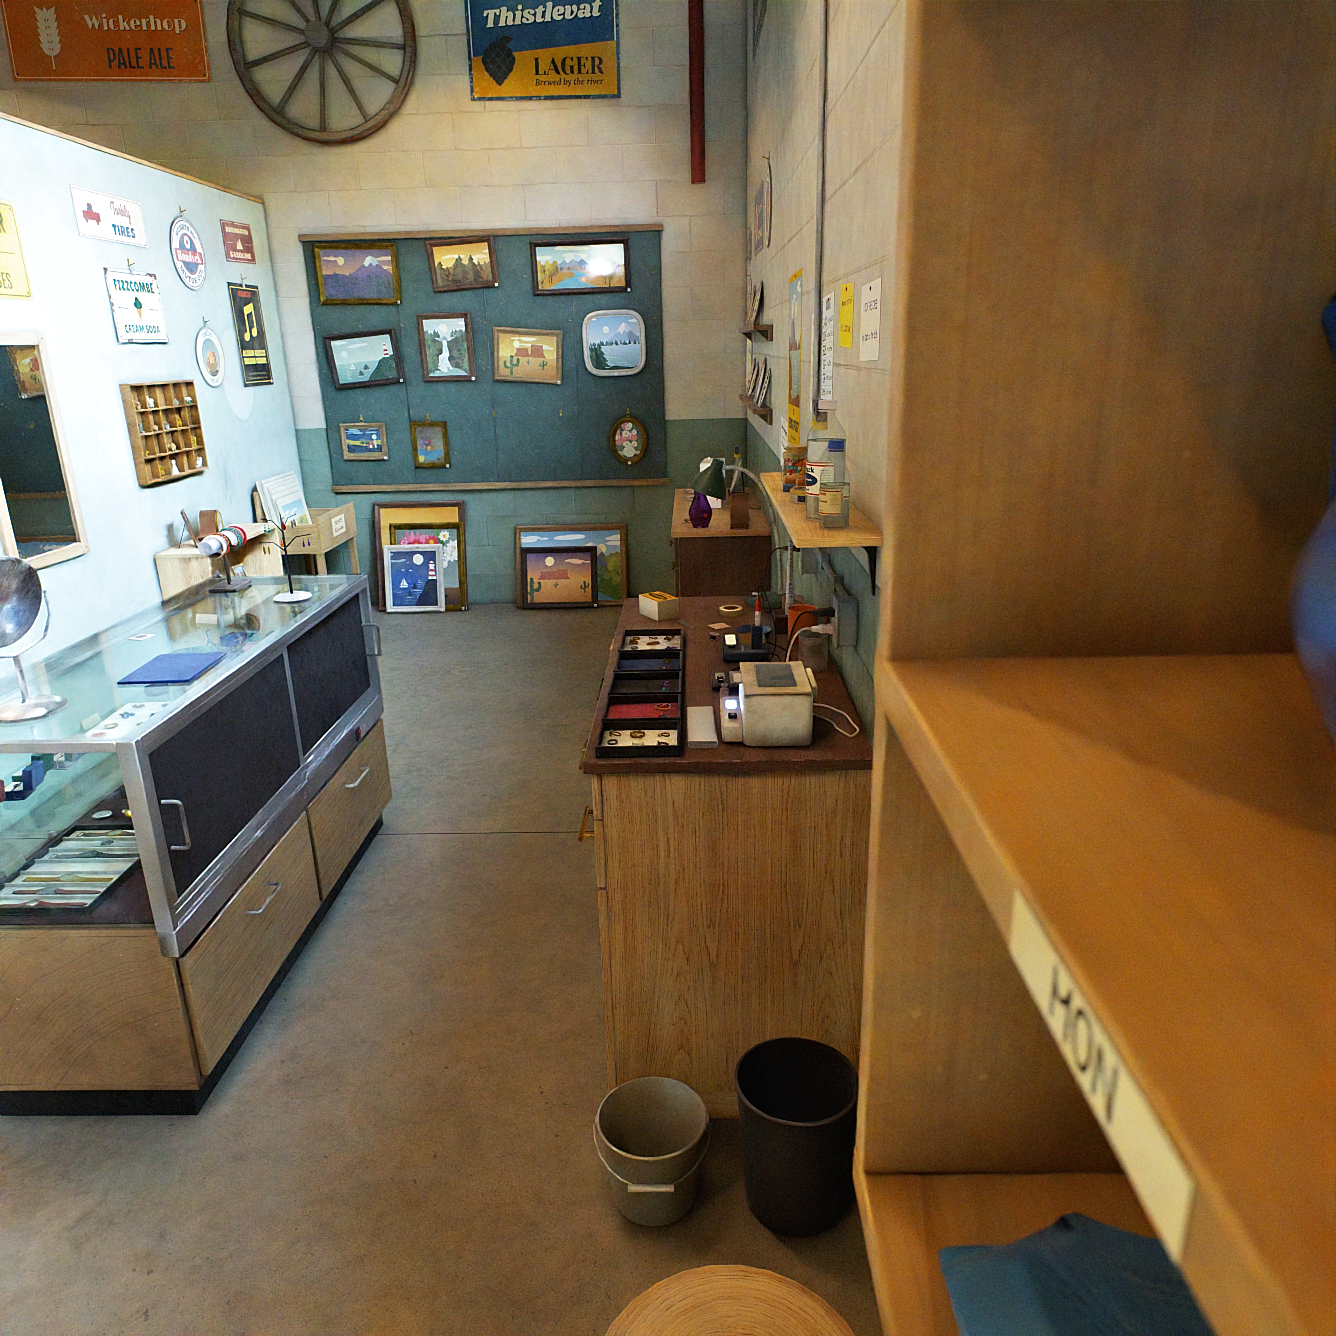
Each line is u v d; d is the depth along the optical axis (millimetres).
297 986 2741
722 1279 1170
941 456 321
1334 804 231
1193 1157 134
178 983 2157
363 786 3320
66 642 4092
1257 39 282
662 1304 1141
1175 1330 322
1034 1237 357
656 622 2913
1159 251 300
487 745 4377
